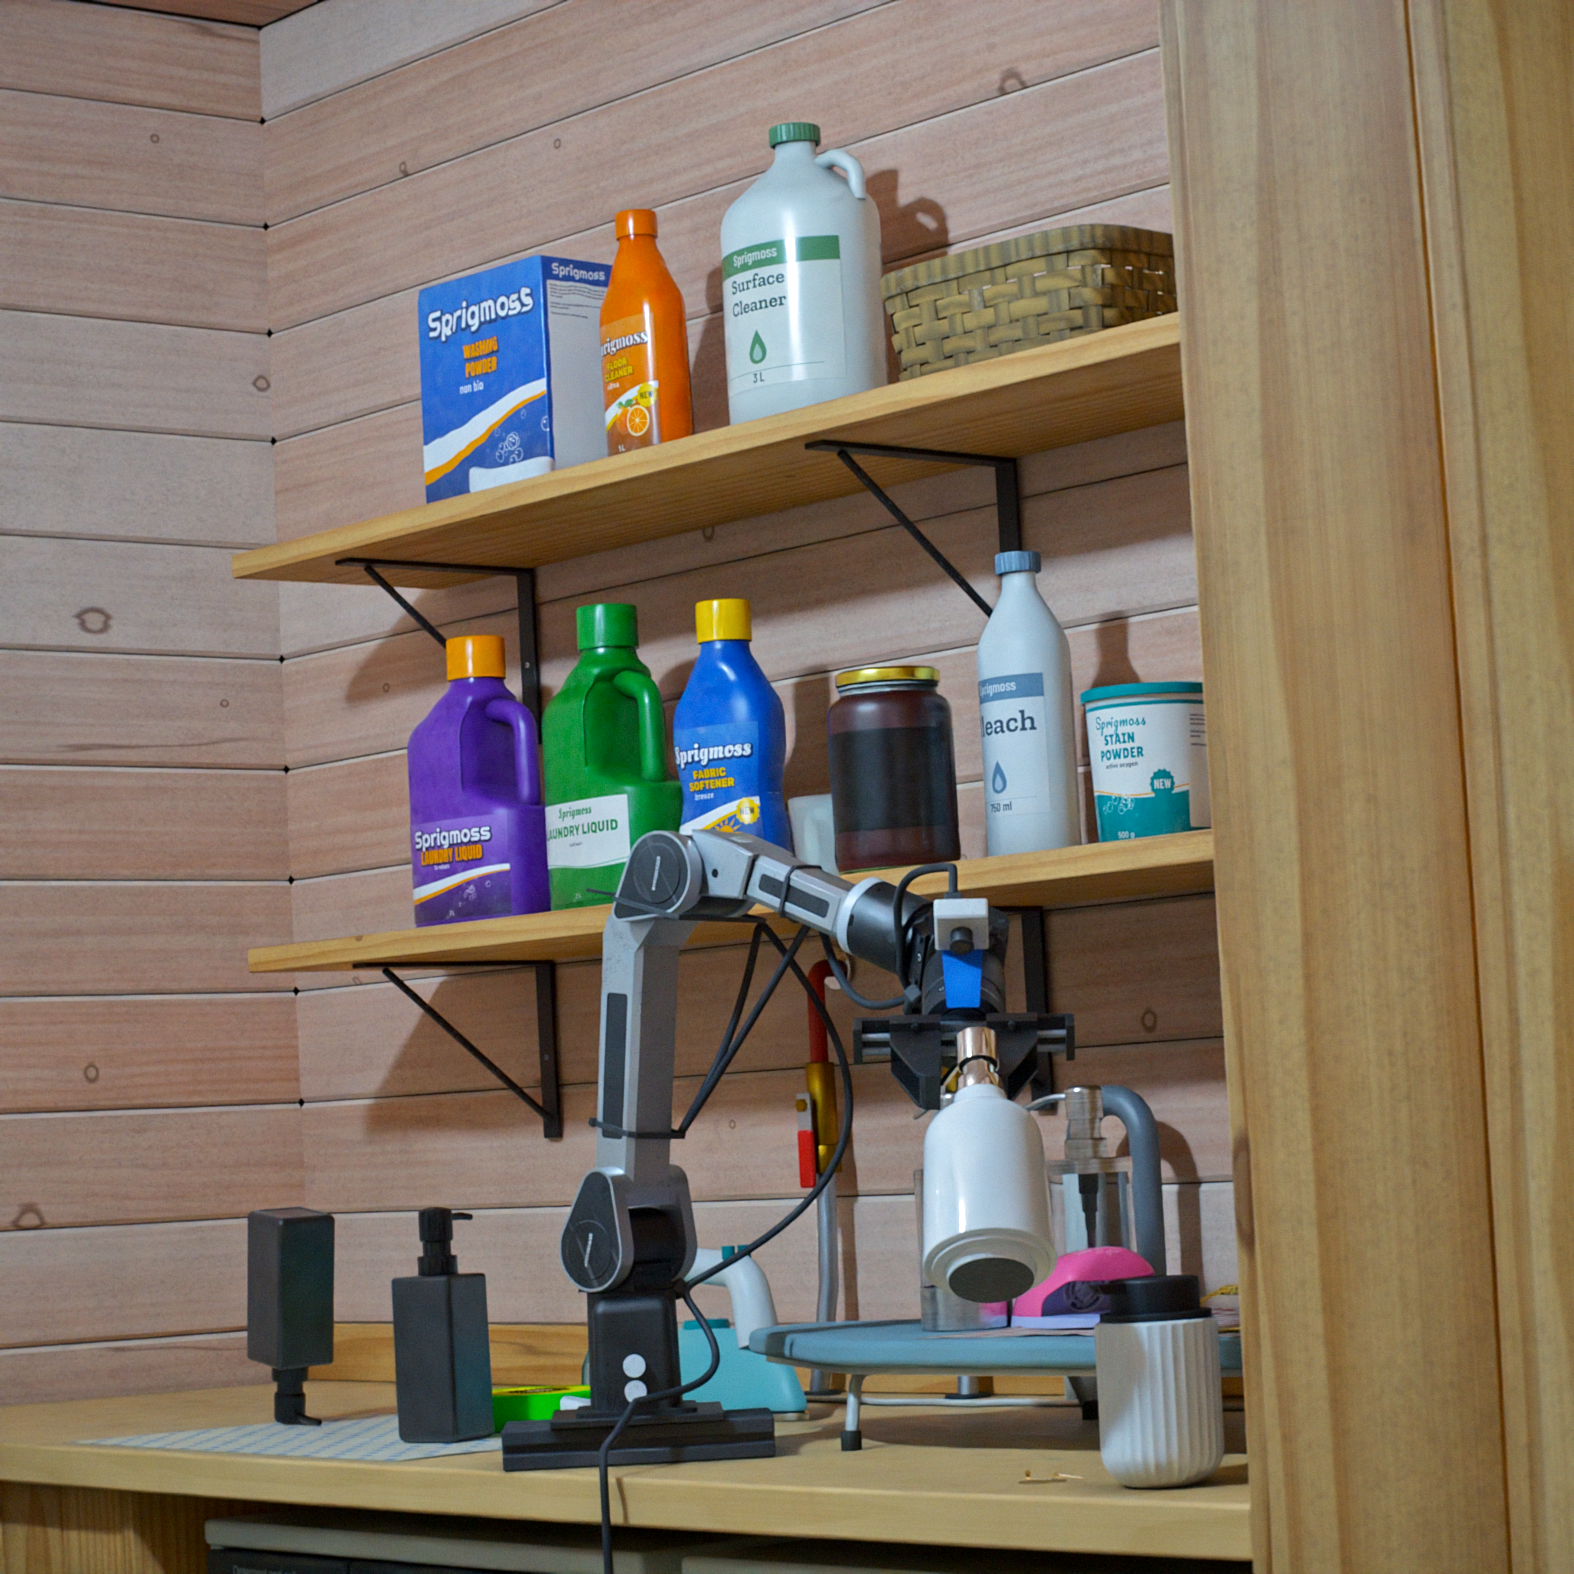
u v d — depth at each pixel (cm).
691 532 392.0
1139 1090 345.8
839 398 336.8
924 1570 277.3
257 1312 359.9
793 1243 379.1
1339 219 155.8
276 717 443.4
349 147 436.8
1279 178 158.1
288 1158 438.6
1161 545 345.0
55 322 429.5
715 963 388.2
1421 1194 151.9
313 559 395.1
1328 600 156.0
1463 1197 150.4
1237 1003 159.9
